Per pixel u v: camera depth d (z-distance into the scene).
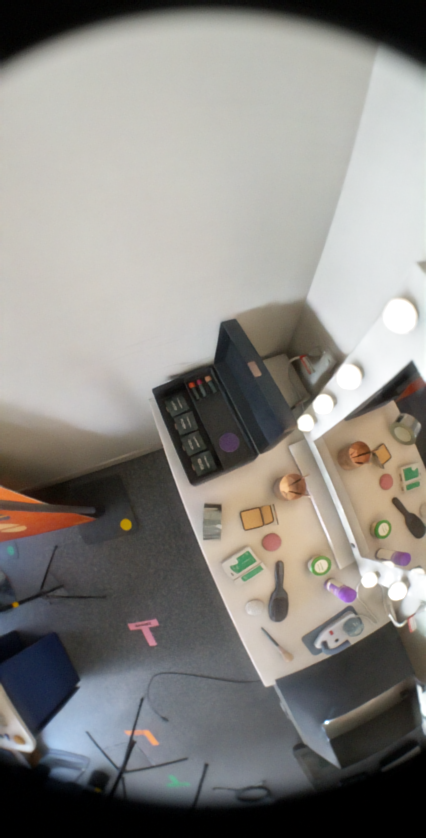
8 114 0.121
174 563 1.414
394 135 0.208
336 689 0.446
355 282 0.532
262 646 0.643
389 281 0.430
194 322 0.711
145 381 0.899
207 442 0.907
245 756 0.735
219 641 1.209
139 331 0.662
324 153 0.315
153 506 1.543
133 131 0.224
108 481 1.596
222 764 0.698
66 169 0.240
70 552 1.428
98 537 1.466
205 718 0.936
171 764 0.694
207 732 0.871
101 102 0.164
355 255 0.487
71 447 1.170
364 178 0.333
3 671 0.591
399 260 0.378
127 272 0.480
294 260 0.598
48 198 0.270
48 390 0.720
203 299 0.639
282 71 0.157
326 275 0.625
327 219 0.485
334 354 0.749
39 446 1.028
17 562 1.376
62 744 0.691
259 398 0.758
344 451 0.646
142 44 0.098
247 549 0.758
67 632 1.200
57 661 0.978
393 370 0.389
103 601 1.311
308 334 0.853
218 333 0.798
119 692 1.020
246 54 0.130
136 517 1.519
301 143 0.293
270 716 0.920
